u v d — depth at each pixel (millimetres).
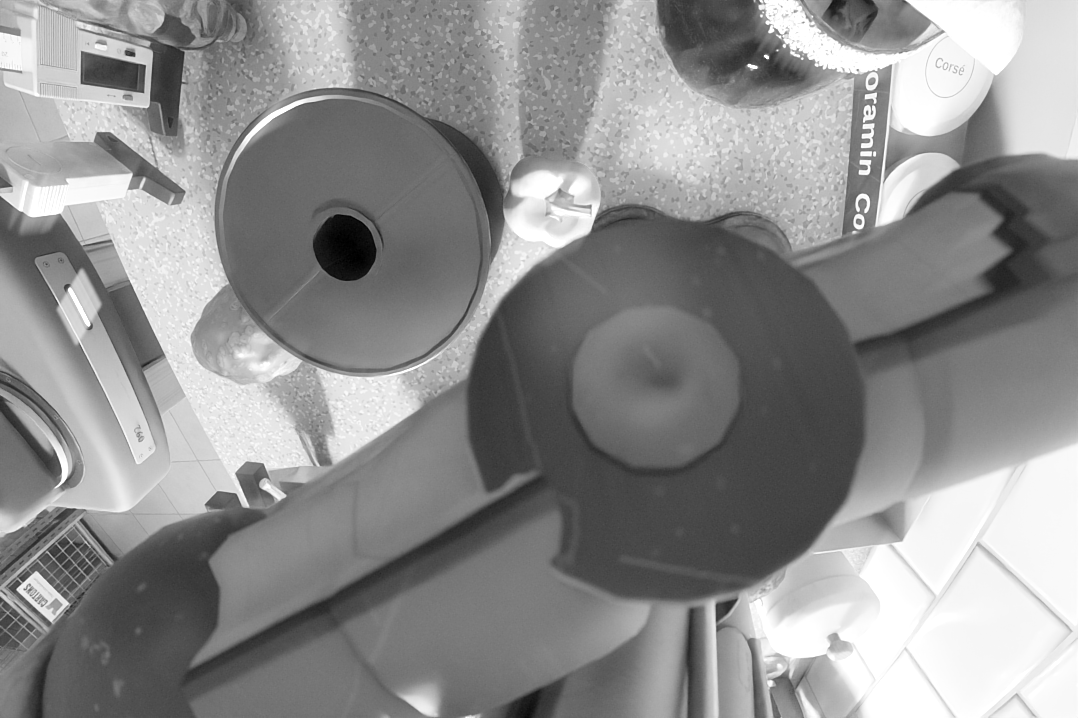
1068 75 145
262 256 150
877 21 106
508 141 219
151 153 218
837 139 210
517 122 214
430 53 198
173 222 238
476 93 207
